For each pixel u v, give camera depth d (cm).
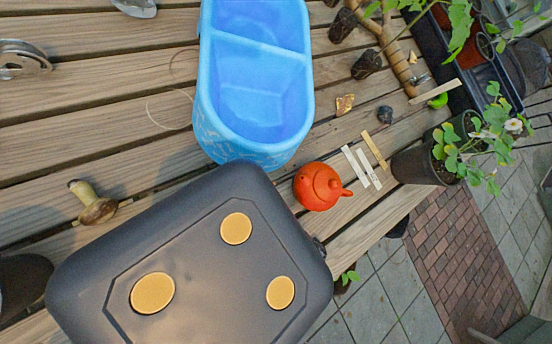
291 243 12.8
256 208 12.4
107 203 19.0
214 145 22.6
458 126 37.0
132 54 25.0
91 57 24.0
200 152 25.9
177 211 10.8
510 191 218.5
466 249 170.2
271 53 23.8
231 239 11.6
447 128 30.8
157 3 27.5
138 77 24.8
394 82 44.7
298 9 27.3
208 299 10.6
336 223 31.9
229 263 11.3
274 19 31.2
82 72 22.6
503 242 194.0
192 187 11.9
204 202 11.3
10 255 17.2
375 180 36.7
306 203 26.5
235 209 12.0
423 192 41.5
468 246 171.7
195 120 24.0
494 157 219.2
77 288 8.7
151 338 9.4
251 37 31.5
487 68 57.6
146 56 25.6
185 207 11.0
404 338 128.0
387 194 38.6
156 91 26.1
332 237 31.9
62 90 21.6
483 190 197.7
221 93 27.8
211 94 21.3
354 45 41.8
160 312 9.7
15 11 21.5
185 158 25.1
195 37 28.6
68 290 8.6
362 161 36.4
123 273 9.4
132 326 9.2
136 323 9.3
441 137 29.3
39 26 21.9
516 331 165.6
